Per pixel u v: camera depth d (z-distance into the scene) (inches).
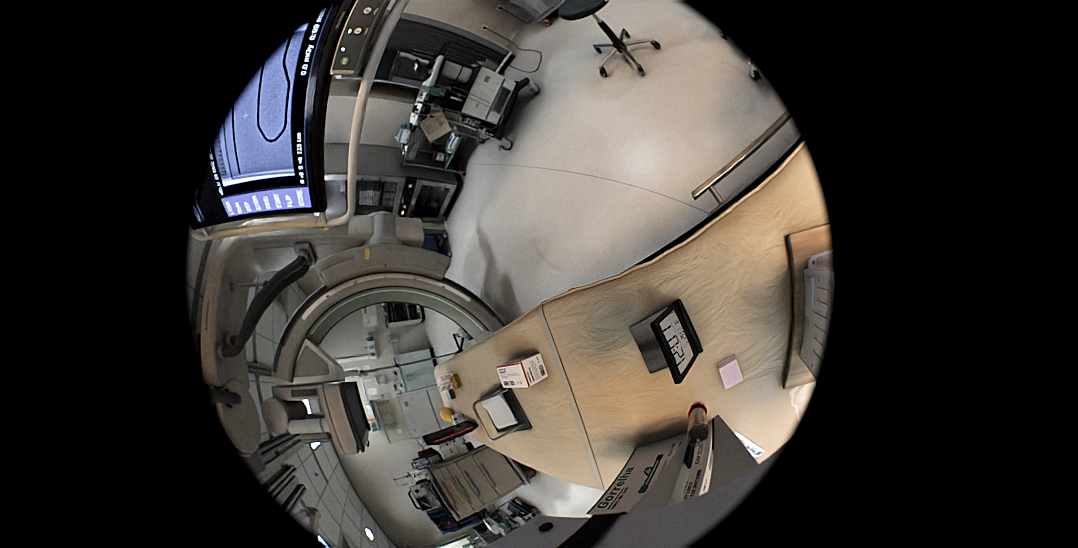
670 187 29.74
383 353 150.24
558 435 14.33
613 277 11.22
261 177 9.06
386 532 49.03
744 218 4.61
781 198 2.50
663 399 8.00
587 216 46.79
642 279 9.47
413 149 70.73
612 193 40.66
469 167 93.49
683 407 6.87
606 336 11.35
